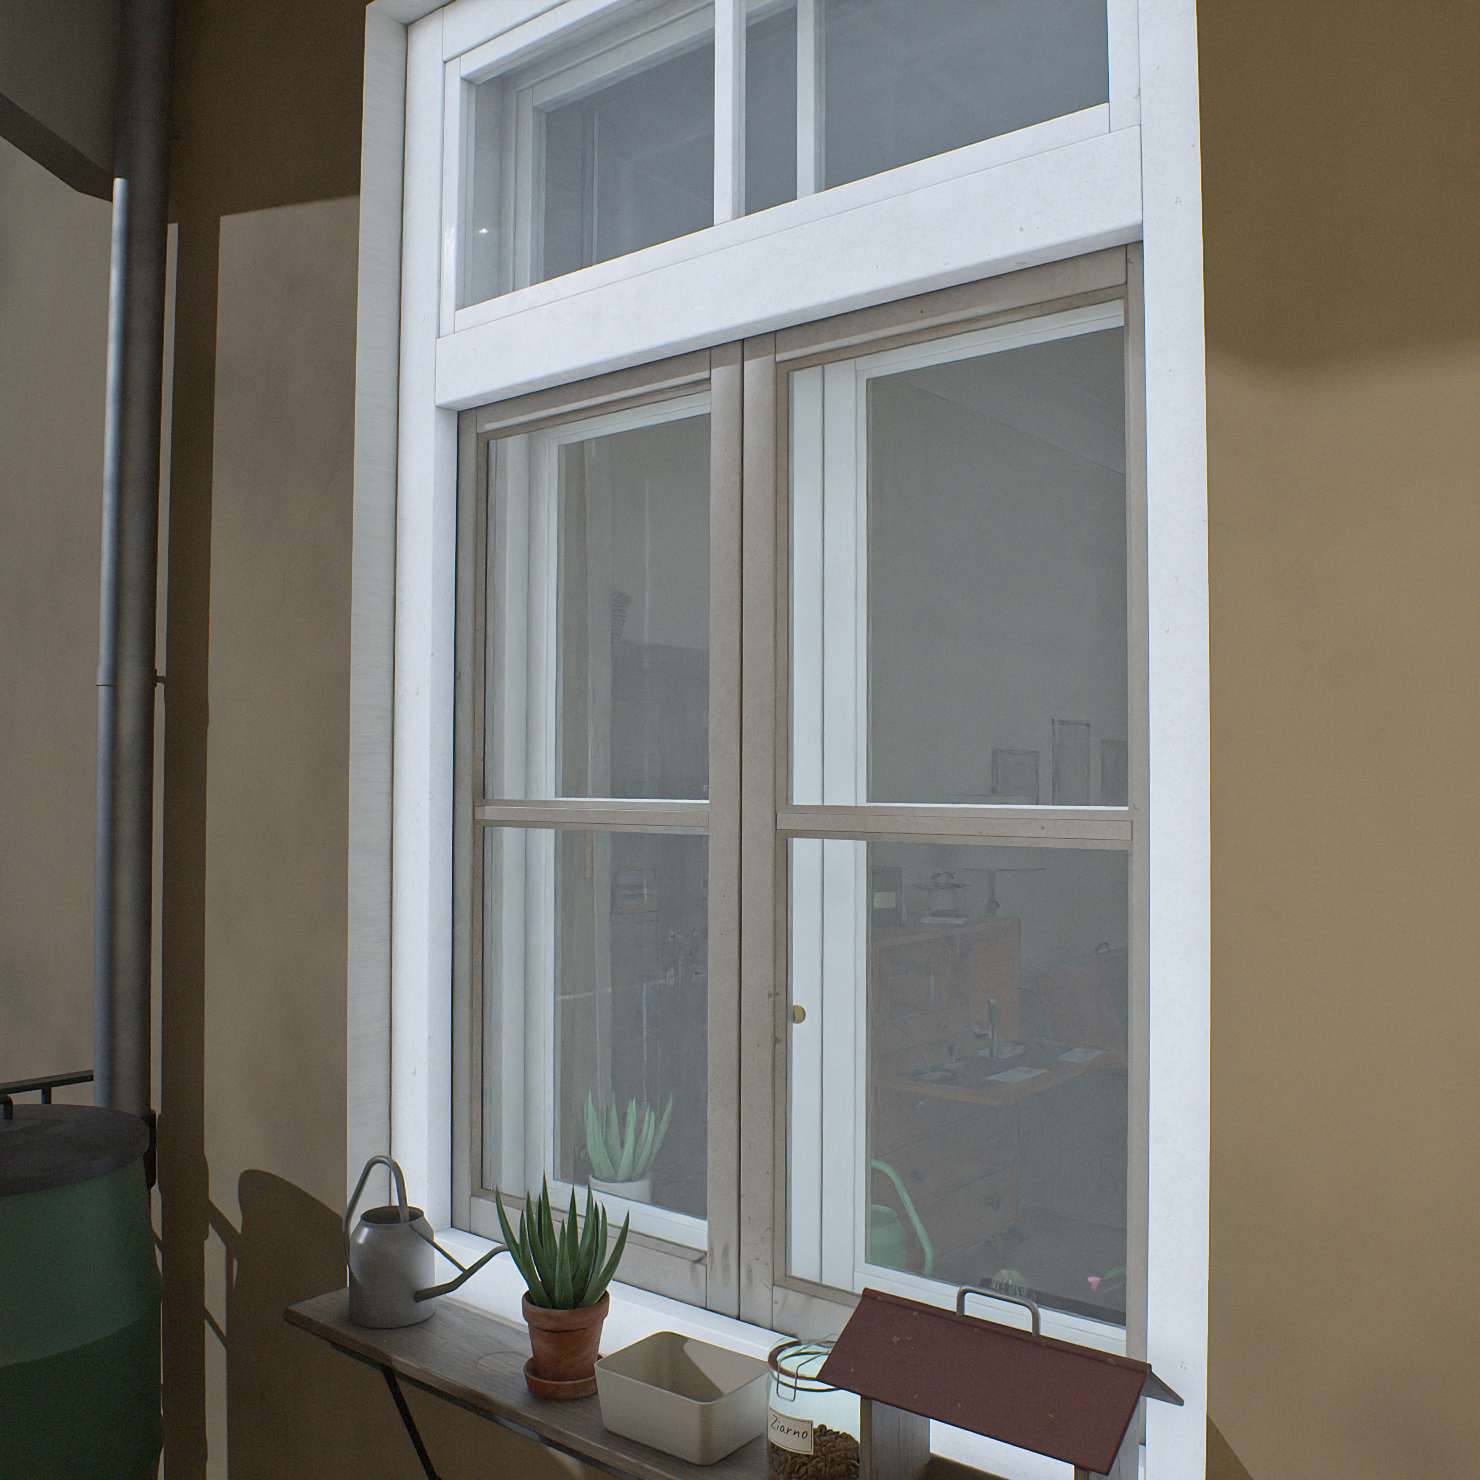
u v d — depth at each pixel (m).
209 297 2.270
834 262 1.554
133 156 2.259
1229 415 1.190
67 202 2.626
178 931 2.275
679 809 1.750
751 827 1.669
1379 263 1.112
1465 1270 1.052
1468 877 1.061
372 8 2.025
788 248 1.596
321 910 2.017
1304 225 1.152
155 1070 2.315
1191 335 1.290
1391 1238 1.087
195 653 2.262
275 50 2.170
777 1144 1.641
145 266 2.262
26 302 2.727
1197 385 1.285
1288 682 1.153
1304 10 1.153
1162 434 1.306
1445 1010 1.068
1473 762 1.061
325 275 2.057
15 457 2.733
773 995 1.644
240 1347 2.135
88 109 2.279
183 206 2.337
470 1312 1.866
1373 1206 1.097
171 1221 2.274
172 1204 2.272
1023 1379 1.226
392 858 2.038
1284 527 1.158
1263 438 1.171
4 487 2.762
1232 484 1.187
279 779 2.095
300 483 2.081
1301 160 1.154
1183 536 1.291
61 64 2.242
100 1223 1.842
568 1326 1.596
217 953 2.196
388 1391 1.895
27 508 2.689
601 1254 1.644
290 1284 2.050
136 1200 1.930
